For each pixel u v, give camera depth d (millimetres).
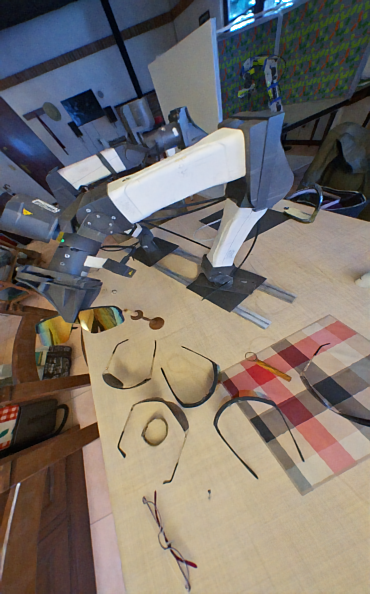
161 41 3215
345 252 548
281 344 431
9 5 2026
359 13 1205
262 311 499
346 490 275
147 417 411
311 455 307
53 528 708
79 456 953
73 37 2822
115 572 695
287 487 292
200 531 288
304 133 2676
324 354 395
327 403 328
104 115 3619
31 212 210
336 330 418
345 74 1434
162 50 3303
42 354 1300
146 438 384
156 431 389
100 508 820
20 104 3126
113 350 551
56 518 734
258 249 658
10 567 264
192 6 2704
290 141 2902
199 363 456
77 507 802
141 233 654
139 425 405
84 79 3198
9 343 1711
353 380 354
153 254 750
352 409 329
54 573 636
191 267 695
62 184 426
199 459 342
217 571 261
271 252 631
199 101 1246
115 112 3704
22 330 592
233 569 259
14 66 2811
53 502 760
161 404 420
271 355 422
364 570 233
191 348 487
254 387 391
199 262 668
